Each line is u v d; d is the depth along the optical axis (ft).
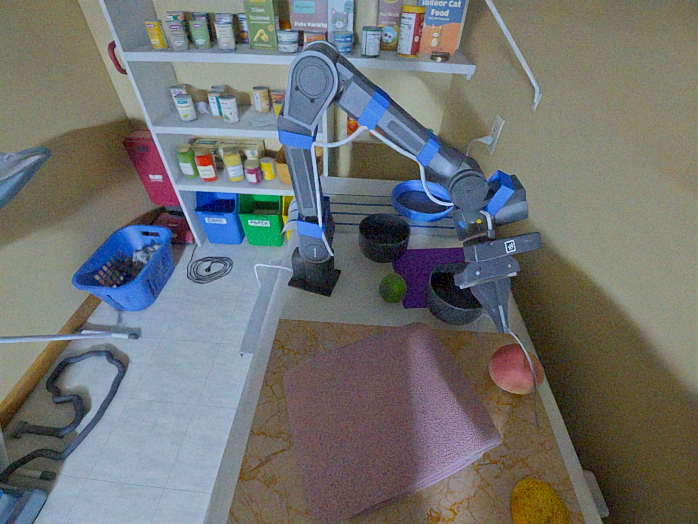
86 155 4.970
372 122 1.335
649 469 1.336
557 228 2.134
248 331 1.996
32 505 3.170
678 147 1.305
